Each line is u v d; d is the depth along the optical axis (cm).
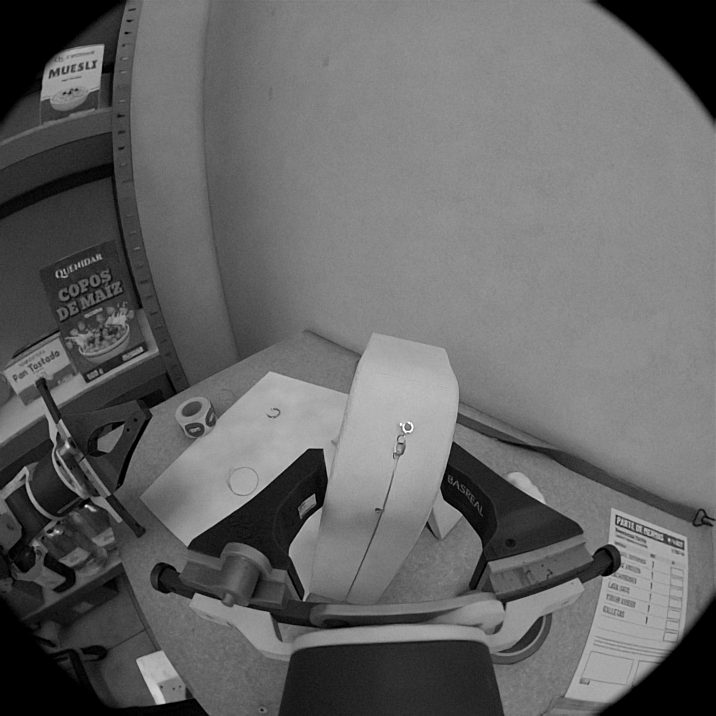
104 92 32.8
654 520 20.7
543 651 12.8
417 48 22.7
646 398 24.3
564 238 26.3
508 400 42.5
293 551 26.6
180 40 38.1
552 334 32.9
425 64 24.0
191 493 31.8
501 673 12.1
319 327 71.3
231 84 49.8
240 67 44.2
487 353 42.0
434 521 27.0
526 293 33.4
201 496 31.6
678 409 20.2
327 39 28.5
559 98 16.6
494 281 36.1
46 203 38.3
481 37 16.6
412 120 31.2
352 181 44.2
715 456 14.7
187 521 27.9
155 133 57.6
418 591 22.4
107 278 40.2
